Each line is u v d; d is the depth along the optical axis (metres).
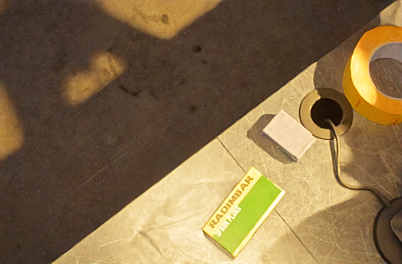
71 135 1.793
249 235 0.622
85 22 1.893
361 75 0.715
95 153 1.776
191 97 1.816
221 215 0.629
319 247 0.710
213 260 0.709
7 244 1.710
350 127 0.749
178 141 1.780
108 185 1.749
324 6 1.888
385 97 0.706
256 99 1.810
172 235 0.718
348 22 1.871
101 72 1.845
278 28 1.871
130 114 1.806
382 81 0.764
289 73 1.830
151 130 1.791
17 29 1.892
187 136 1.783
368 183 0.729
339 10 1.883
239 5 1.896
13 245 1.708
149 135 1.787
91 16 1.898
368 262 0.704
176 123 1.795
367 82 0.712
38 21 1.898
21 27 1.893
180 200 0.729
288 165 0.738
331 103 0.772
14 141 1.792
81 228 1.717
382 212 0.711
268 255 0.709
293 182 0.732
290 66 1.836
